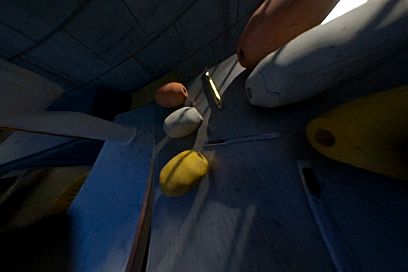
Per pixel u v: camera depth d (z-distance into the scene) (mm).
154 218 192
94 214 392
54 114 327
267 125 177
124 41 748
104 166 486
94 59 816
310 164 137
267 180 149
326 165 136
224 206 156
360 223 118
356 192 124
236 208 150
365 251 114
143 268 956
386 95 92
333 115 104
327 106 159
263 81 135
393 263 110
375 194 121
